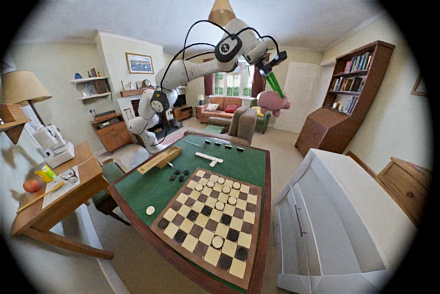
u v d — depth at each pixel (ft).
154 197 1.214
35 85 1.064
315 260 0.857
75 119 4.062
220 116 9.074
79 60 3.273
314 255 0.918
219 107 10.345
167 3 2.613
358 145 2.428
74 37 2.496
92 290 0.649
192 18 3.827
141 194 1.237
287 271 1.251
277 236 2.156
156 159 1.695
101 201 1.691
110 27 3.054
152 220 0.954
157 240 0.785
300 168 2.111
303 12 2.382
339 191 0.944
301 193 1.849
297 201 1.887
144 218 0.962
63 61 2.624
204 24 4.423
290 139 7.476
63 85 3.041
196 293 1.290
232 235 0.804
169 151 2.030
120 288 1.051
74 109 3.889
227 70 1.323
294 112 7.932
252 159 1.905
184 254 0.681
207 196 1.214
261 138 7.631
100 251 1.387
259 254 0.675
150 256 1.849
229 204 1.111
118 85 5.086
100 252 1.361
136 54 5.235
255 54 0.810
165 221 0.912
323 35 3.315
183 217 0.980
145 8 2.622
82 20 1.899
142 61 5.821
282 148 6.278
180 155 2.064
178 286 1.383
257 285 0.478
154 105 1.404
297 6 2.190
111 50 3.940
